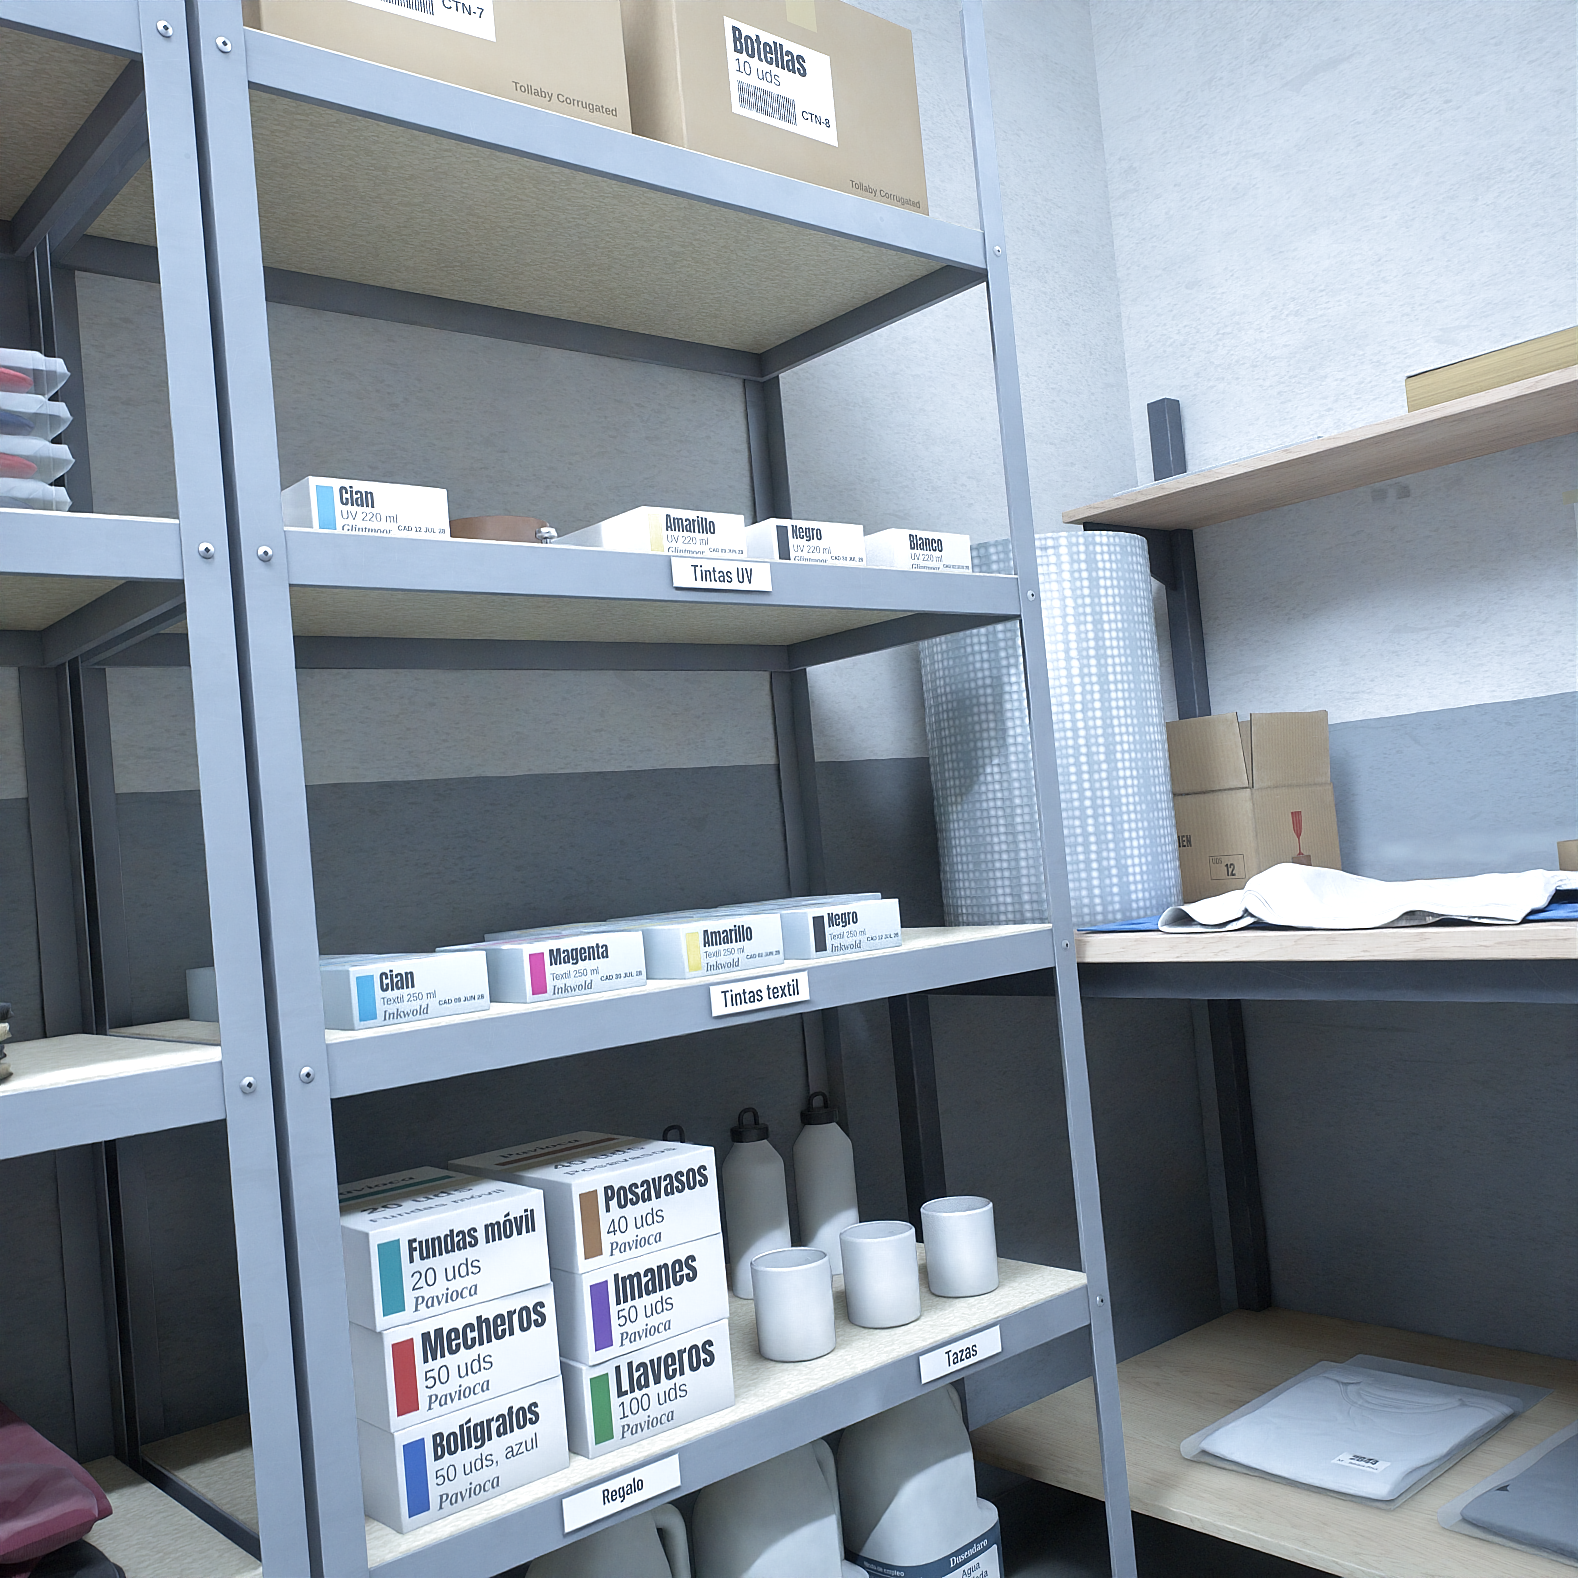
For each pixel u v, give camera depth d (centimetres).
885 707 226.5
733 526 156.3
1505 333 222.3
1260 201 250.5
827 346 203.5
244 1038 116.5
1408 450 215.9
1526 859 223.5
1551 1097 222.4
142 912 156.6
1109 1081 251.9
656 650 198.1
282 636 121.2
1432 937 150.4
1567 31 214.1
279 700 120.6
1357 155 237.8
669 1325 143.0
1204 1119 266.6
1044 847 177.4
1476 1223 231.5
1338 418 242.1
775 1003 149.7
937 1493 172.3
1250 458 219.7
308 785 168.9
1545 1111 223.1
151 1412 152.3
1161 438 260.5
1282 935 162.6
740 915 167.1
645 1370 140.9
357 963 133.7
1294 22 244.6
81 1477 117.4
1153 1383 226.6
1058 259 261.9
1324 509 244.6
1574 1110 220.0
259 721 119.4
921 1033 210.2
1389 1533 173.9
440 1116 175.6
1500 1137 228.2
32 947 149.7
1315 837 230.8
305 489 127.9
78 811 149.7
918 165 179.6
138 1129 111.4
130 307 161.0
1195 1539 224.1
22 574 110.1
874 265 185.1
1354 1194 246.2
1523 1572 162.6
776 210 159.4
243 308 121.4
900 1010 210.2
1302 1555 172.2
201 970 150.5
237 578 120.6
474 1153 177.9
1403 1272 240.6
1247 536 255.1
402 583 128.5
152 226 156.3
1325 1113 249.3
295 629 163.5
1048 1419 216.6
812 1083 210.4
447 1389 128.3
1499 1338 229.7
